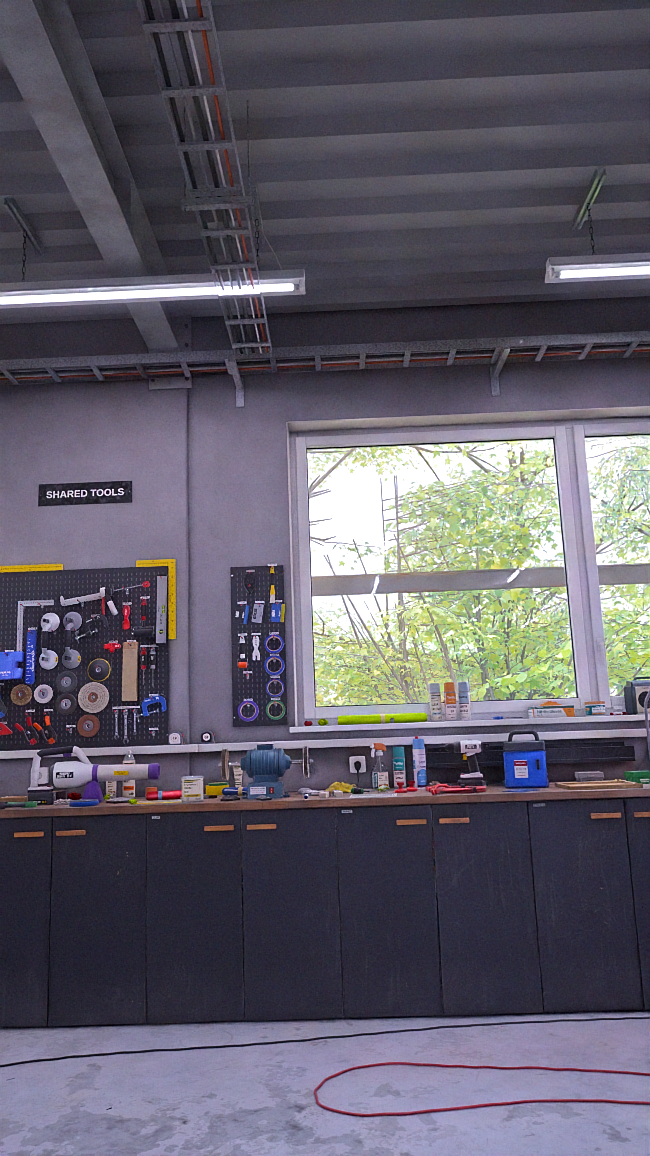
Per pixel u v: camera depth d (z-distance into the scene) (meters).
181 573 4.563
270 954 3.659
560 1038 3.308
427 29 2.925
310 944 3.661
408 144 3.497
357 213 3.962
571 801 3.742
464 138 3.473
